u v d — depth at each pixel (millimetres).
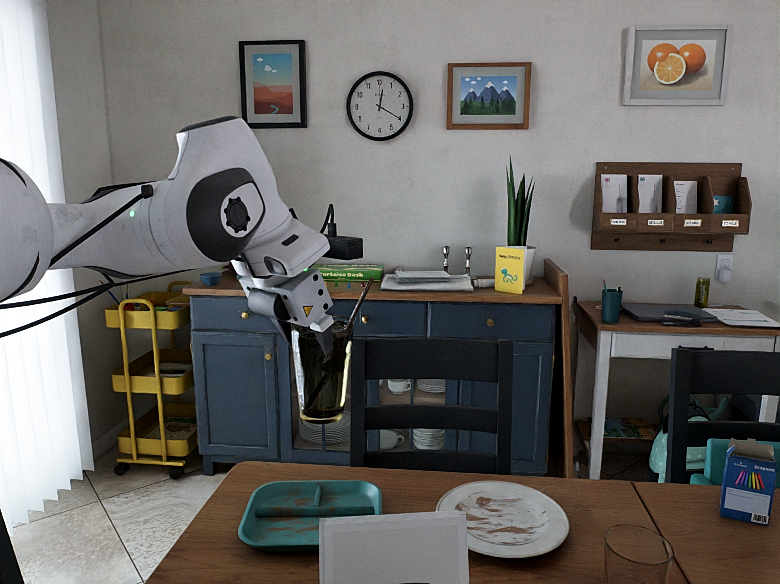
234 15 2549
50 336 2193
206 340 2369
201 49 2592
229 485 1021
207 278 2342
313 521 910
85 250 546
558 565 812
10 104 2034
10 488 2069
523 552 812
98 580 1856
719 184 2467
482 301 2205
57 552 1992
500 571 800
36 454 2117
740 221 2373
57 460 2301
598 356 2250
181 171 563
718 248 2519
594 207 2525
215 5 2549
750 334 2139
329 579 636
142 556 1978
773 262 2515
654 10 2371
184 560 819
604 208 2494
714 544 857
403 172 2606
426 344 1369
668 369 2655
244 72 2563
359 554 643
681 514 935
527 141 2525
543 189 2557
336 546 642
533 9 2419
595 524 909
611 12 2390
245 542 829
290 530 887
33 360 2135
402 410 1372
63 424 2356
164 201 544
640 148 2482
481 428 1357
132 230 557
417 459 1377
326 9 2504
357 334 2300
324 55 2542
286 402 2386
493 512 929
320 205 2674
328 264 2638
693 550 844
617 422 2631
